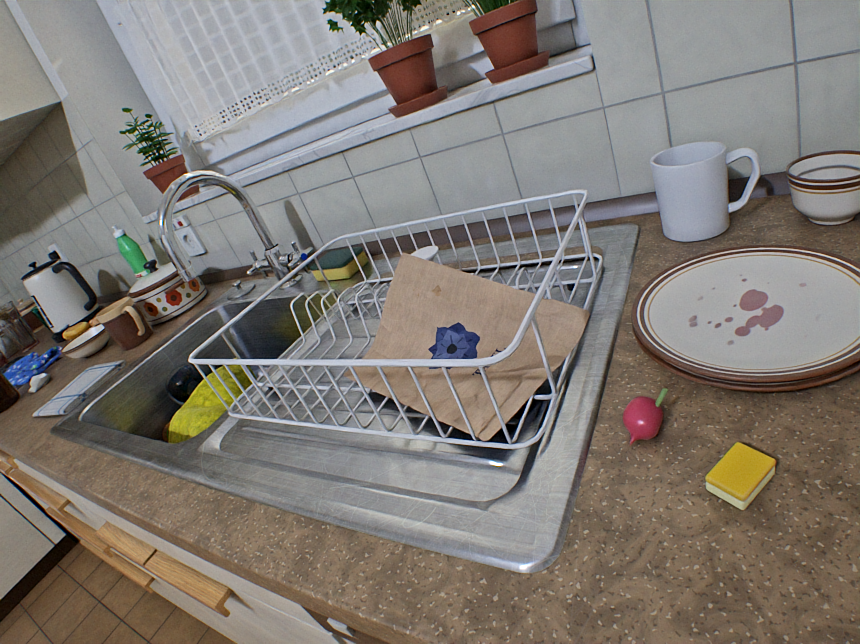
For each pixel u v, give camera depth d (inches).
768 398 12.32
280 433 19.76
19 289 81.00
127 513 18.96
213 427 21.90
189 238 46.45
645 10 20.36
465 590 10.98
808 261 15.14
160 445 22.24
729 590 8.80
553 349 16.96
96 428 26.87
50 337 58.05
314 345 26.21
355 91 37.04
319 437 18.50
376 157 31.51
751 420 11.96
